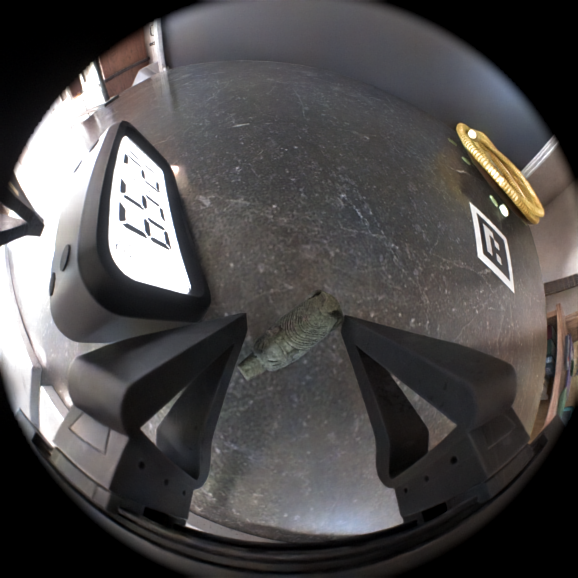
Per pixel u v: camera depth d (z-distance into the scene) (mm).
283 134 170
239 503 78
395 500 83
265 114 183
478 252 158
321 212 142
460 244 155
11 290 71
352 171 161
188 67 305
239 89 213
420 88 247
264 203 139
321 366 111
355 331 84
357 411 105
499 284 151
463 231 162
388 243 141
